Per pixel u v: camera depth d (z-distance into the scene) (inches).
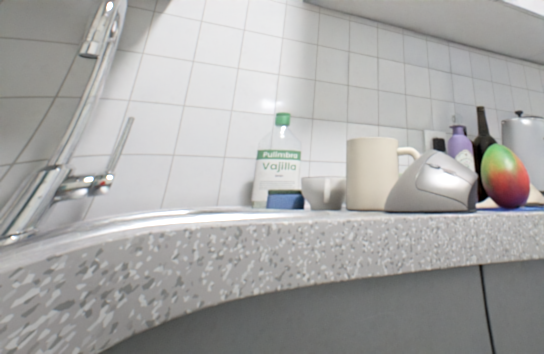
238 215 13.38
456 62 52.02
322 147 37.32
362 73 42.98
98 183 25.26
